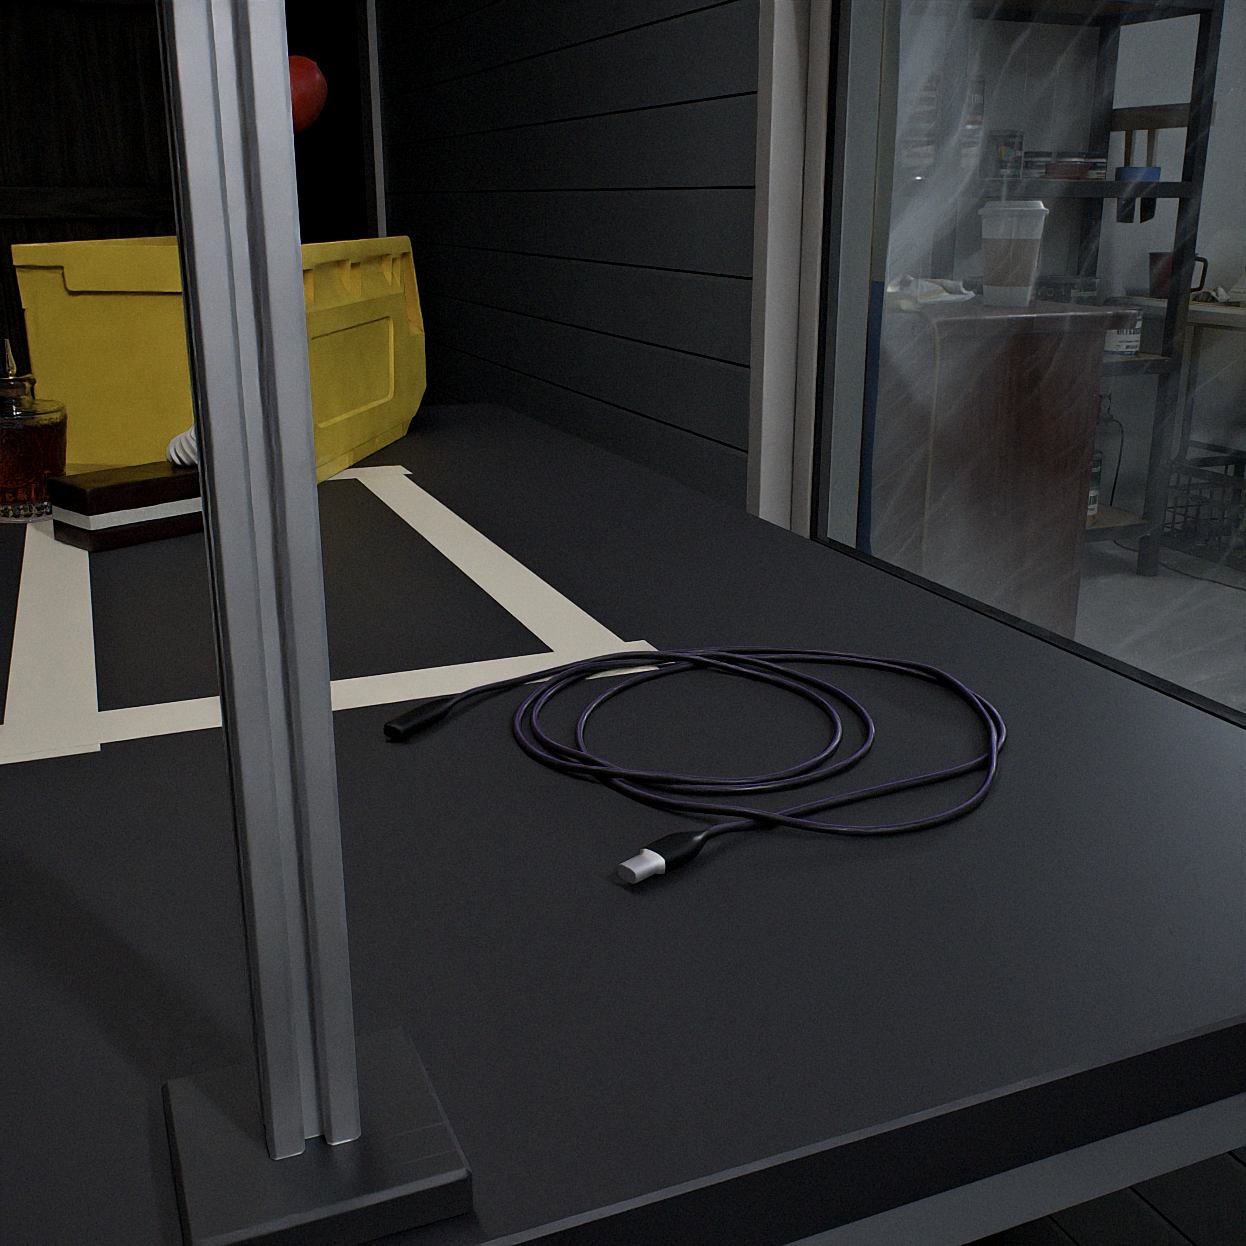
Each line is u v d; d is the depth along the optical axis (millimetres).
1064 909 425
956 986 383
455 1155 297
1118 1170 381
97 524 846
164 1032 361
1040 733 565
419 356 1291
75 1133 322
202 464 262
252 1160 295
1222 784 516
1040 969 391
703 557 842
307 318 1003
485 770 527
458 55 2501
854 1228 345
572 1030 362
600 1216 298
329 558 838
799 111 1500
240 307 249
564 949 401
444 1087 339
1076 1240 1219
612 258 1943
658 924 415
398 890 435
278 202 242
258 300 250
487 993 379
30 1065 347
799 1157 316
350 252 1089
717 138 1609
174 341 982
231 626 260
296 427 254
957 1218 359
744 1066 347
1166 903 428
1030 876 445
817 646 675
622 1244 302
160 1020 366
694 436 1760
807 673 636
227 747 280
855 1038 359
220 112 239
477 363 2612
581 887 438
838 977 387
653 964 394
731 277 1617
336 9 4161
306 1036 295
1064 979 386
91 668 640
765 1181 314
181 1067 346
